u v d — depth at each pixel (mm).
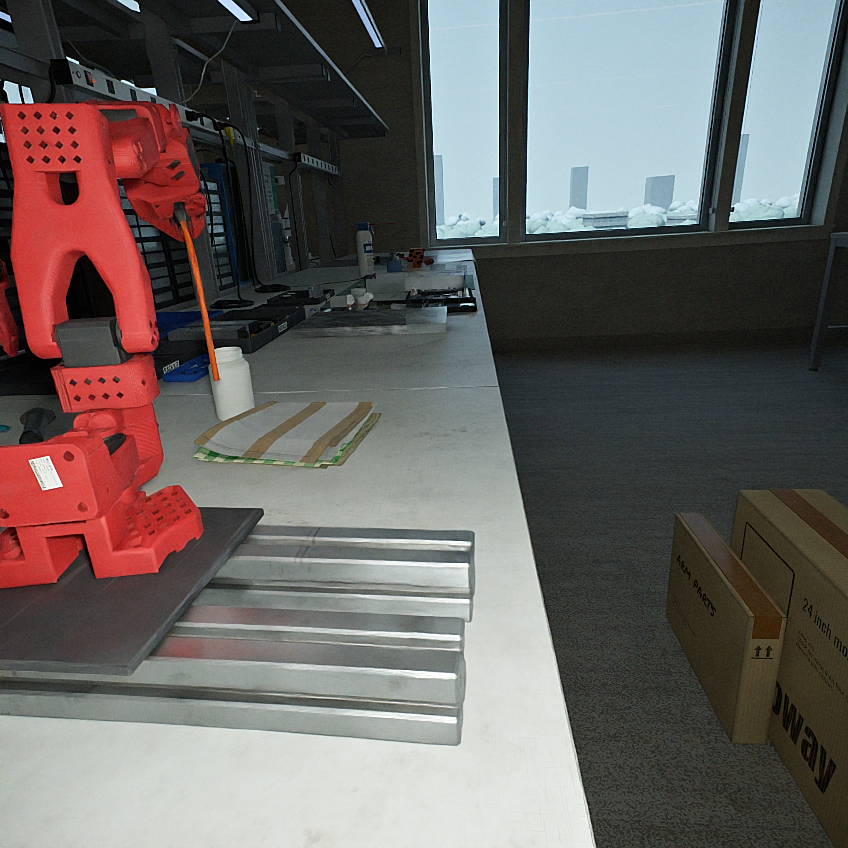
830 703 1011
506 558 407
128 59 2104
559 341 4694
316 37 4104
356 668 259
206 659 269
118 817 245
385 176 4369
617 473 2450
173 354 1068
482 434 639
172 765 266
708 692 1318
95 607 301
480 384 829
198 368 968
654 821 1073
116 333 362
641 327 4620
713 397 3342
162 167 520
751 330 4572
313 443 605
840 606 971
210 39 1858
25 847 236
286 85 2588
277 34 1902
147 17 1734
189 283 1983
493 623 343
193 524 357
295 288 2205
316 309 1639
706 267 4440
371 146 4308
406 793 246
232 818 241
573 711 1305
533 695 291
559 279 4536
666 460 2551
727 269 4436
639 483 2352
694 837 1045
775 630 1117
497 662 313
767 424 2901
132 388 369
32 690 291
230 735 279
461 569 331
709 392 3433
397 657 263
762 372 3771
